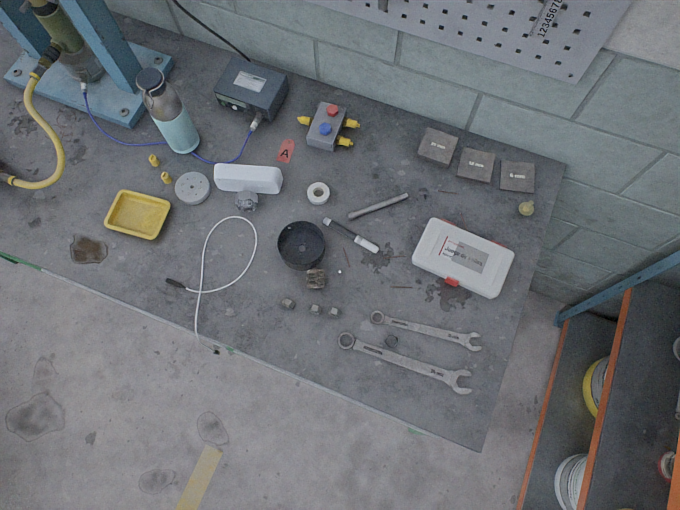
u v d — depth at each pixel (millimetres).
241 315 1064
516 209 1144
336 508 1709
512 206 1146
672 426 1284
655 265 1329
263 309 1068
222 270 1099
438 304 1069
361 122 1227
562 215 1392
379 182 1170
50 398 1840
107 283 1091
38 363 1884
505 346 1038
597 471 1249
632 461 1257
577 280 1718
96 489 1736
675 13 772
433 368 1018
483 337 1044
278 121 1229
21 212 1150
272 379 1857
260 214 1144
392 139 1209
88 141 1213
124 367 1876
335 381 1016
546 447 1659
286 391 1841
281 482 1738
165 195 1162
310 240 1116
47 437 1795
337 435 1788
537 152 1191
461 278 1047
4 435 1799
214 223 1137
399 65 1111
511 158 1189
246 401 1831
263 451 1772
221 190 1166
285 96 1254
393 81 1162
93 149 1206
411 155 1194
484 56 968
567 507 1536
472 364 1026
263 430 1796
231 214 1145
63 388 1852
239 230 1131
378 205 1134
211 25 1242
